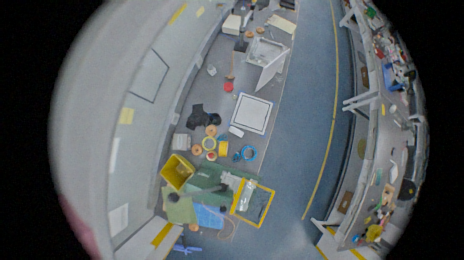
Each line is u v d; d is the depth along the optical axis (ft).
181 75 2.571
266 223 5.643
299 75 6.050
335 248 3.940
